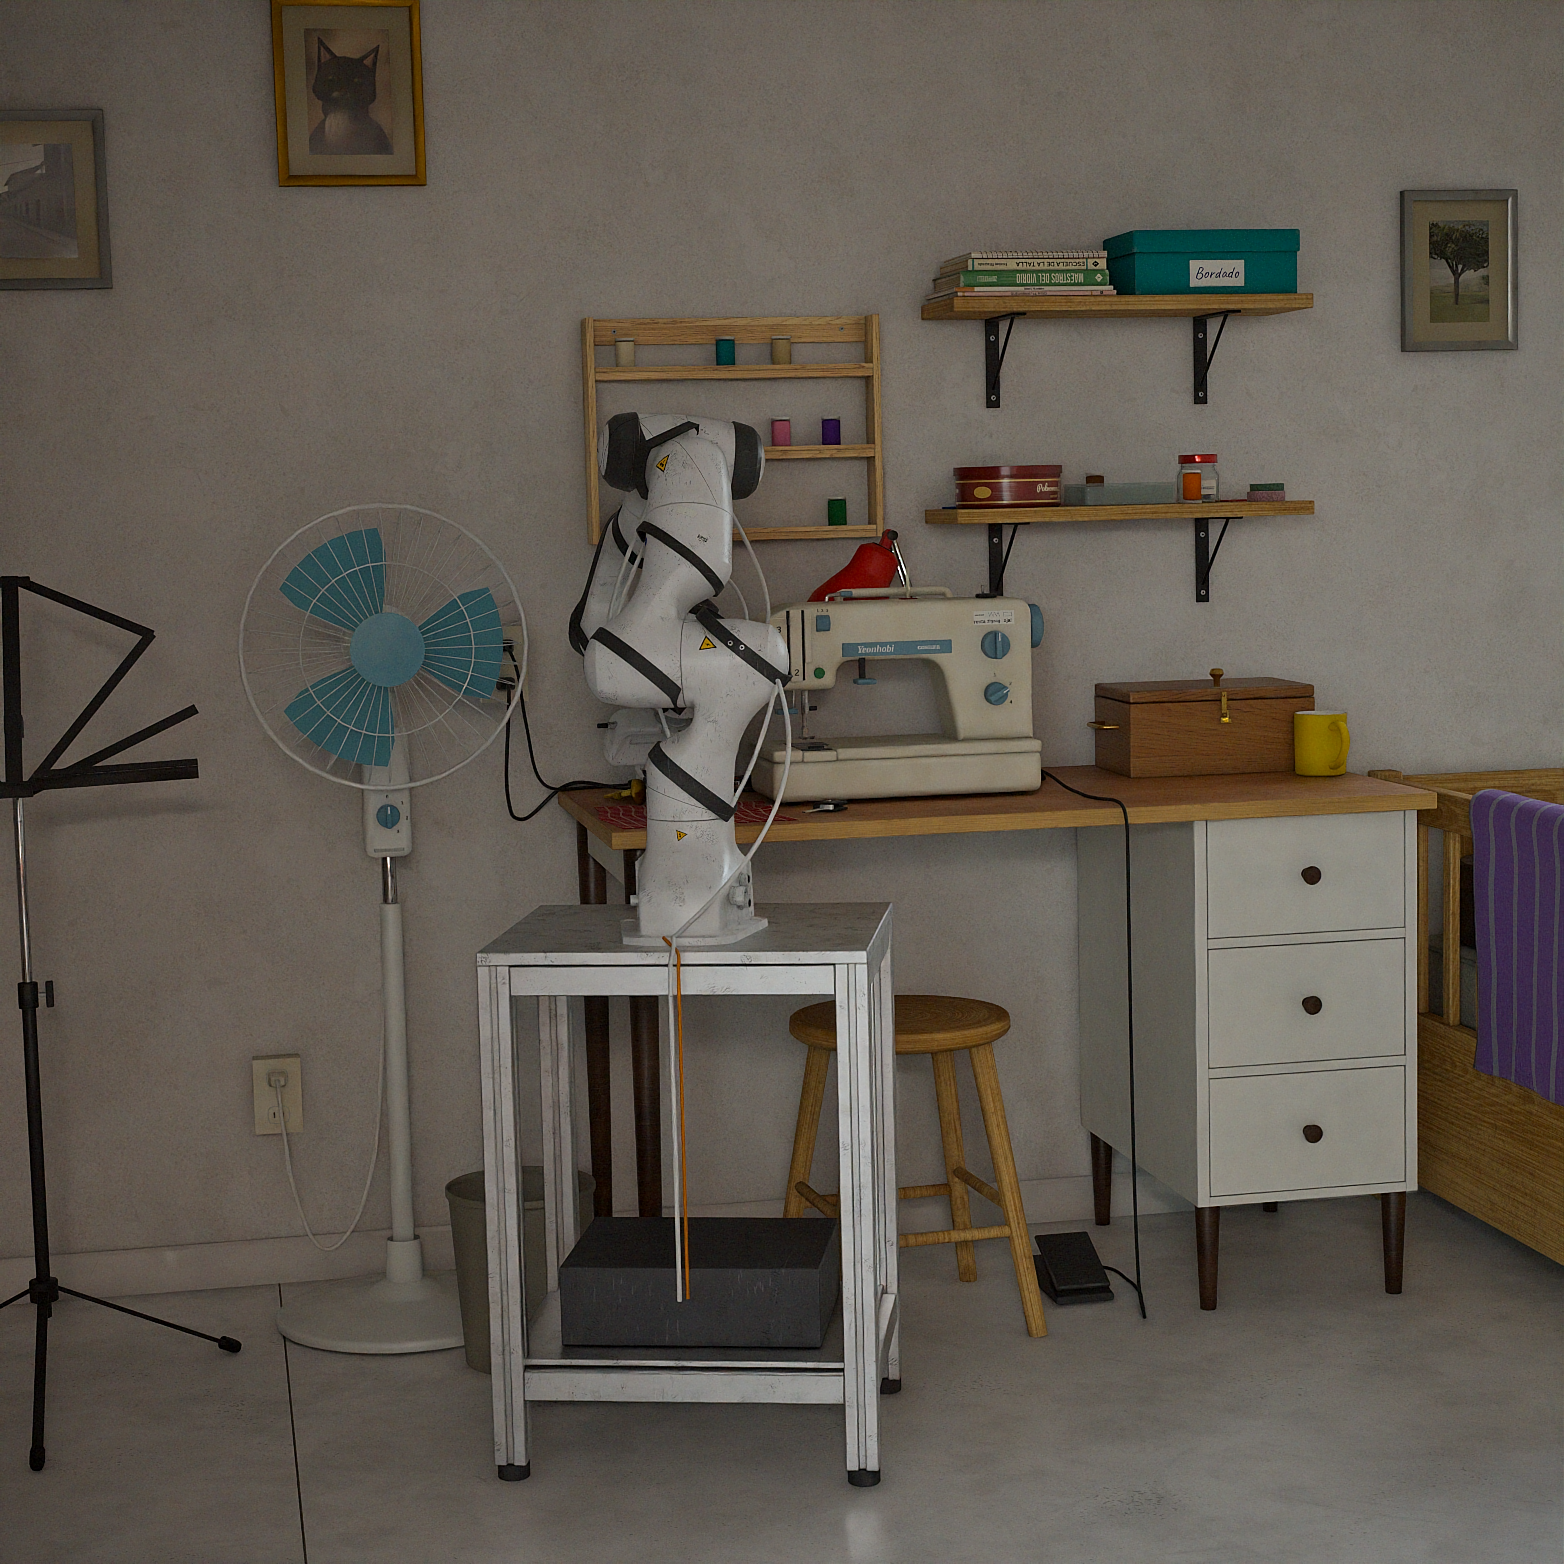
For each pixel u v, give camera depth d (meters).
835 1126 4.522
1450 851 4.383
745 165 4.343
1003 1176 3.973
